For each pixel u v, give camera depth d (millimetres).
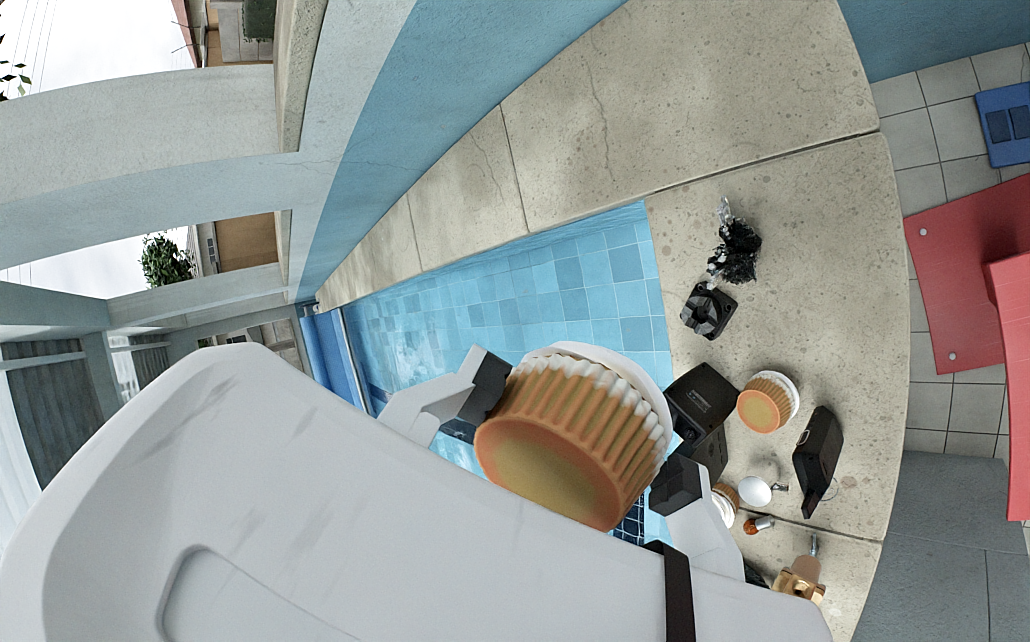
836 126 246
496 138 673
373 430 69
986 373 507
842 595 286
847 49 213
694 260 414
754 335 369
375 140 693
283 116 491
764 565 382
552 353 124
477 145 730
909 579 379
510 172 664
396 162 849
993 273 206
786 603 72
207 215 779
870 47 452
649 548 82
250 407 59
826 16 215
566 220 587
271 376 65
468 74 528
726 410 363
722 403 371
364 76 461
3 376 1012
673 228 428
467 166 779
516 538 64
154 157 473
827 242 283
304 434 61
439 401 91
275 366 68
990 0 210
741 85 309
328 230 1353
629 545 73
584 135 503
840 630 282
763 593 73
